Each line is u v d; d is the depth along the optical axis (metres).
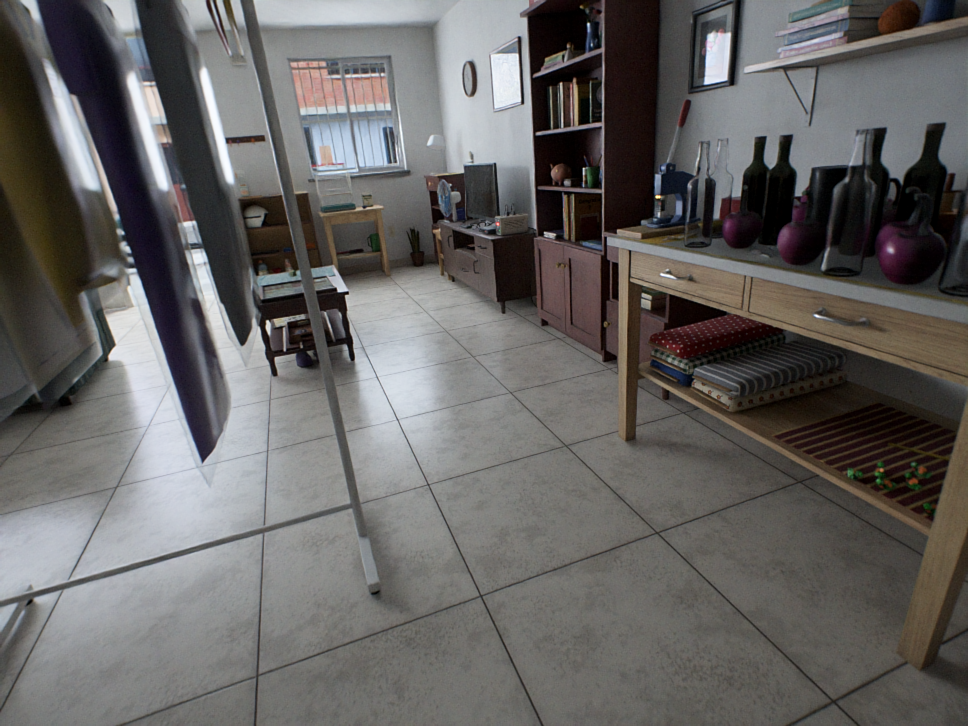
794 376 1.616
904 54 1.475
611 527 1.609
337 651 1.280
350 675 1.217
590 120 2.611
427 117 5.496
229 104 4.858
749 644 1.204
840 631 1.215
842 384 1.715
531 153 3.758
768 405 1.627
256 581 1.524
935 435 1.397
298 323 3.477
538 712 1.100
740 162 2.074
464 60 4.598
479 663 1.217
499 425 2.272
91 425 2.630
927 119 1.456
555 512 1.698
